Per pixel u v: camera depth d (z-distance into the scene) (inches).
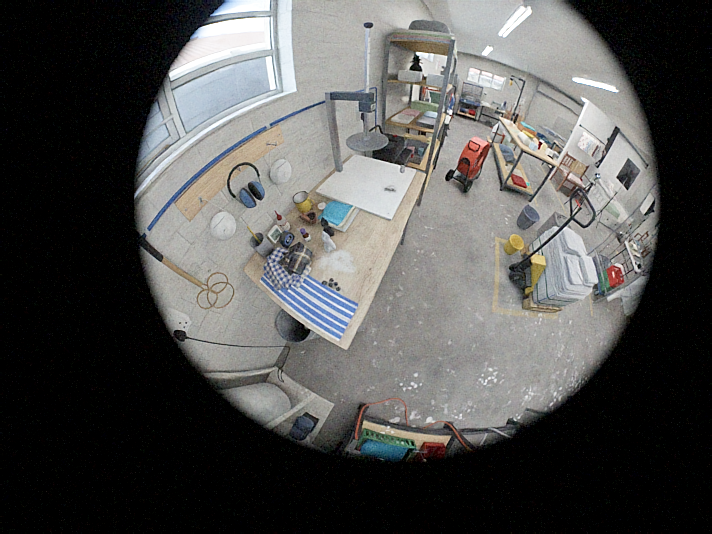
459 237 71.02
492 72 168.60
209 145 11.30
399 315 46.86
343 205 32.12
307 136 29.19
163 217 6.03
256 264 21.22
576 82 63.46
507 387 23.99
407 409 22.87
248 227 20.41
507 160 115.51
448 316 46.79
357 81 36.46
